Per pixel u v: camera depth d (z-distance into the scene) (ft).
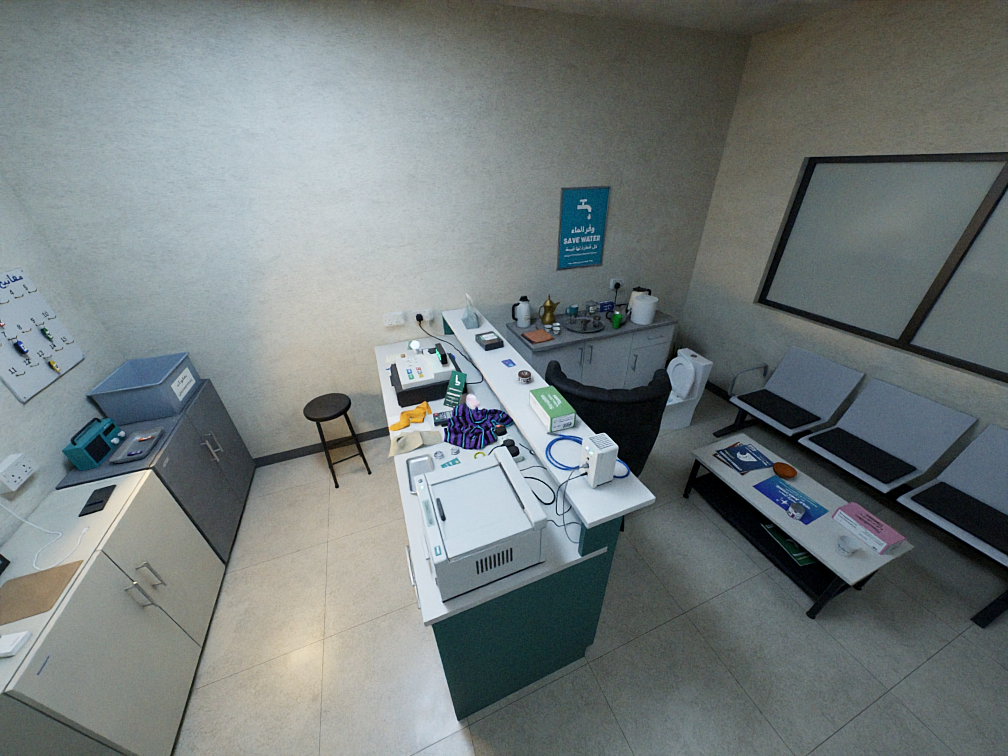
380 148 7.180
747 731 4.947
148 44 5.492
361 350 9.025
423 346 8.969
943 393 7.068
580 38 7.536
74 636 3.833
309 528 7.876
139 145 5.960
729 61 8.939
